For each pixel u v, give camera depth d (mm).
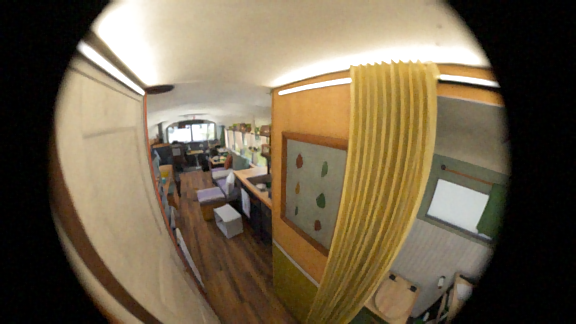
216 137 6777
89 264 71
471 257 398
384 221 318
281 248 1008
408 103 259
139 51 197
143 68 287
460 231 543
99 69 129
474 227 452
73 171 89
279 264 1108
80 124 105
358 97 349
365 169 360
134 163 387
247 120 3134
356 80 333
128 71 258
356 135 376
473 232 452
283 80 653
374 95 316
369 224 372
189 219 2551
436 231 716
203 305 717
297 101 681
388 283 881
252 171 2582
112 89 203
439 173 717
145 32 147
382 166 321
